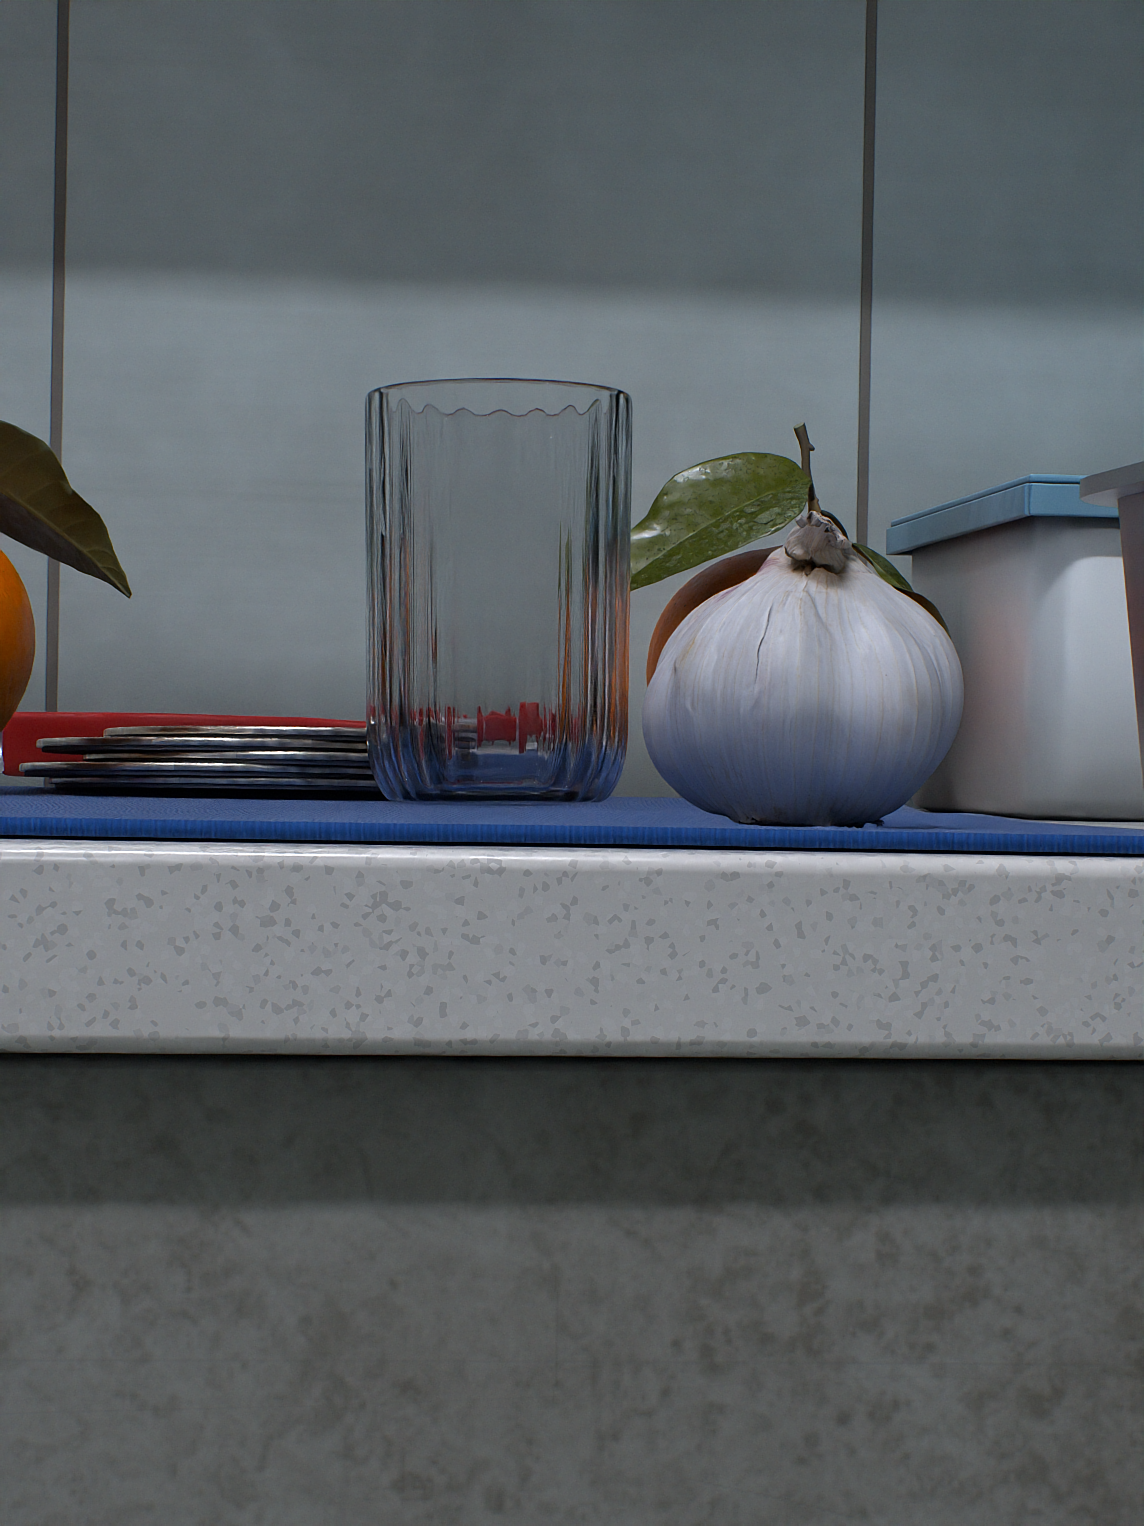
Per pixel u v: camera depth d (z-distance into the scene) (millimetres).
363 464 1036
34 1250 518
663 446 1047
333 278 1034
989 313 1061
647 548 917
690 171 1048
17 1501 518
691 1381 531
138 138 1026
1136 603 708
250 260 1031
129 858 480
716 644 538
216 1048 482
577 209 1043
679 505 921
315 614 1034
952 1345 537
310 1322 524
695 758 541
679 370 1048
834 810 542
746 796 541
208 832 500
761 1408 533
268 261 1031
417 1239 526
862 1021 494
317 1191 524
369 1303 525
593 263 1044
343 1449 524
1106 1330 540
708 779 542
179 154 1028
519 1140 528
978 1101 537
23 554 1022
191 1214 521
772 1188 533
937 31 1058
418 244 1037
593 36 1044
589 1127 529
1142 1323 541
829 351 1054
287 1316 523
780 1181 533
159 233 1027
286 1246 523
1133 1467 541
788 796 537
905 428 1057
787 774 534
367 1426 525
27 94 1022
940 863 496
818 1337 534
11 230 1021
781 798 538
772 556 554
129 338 1026
